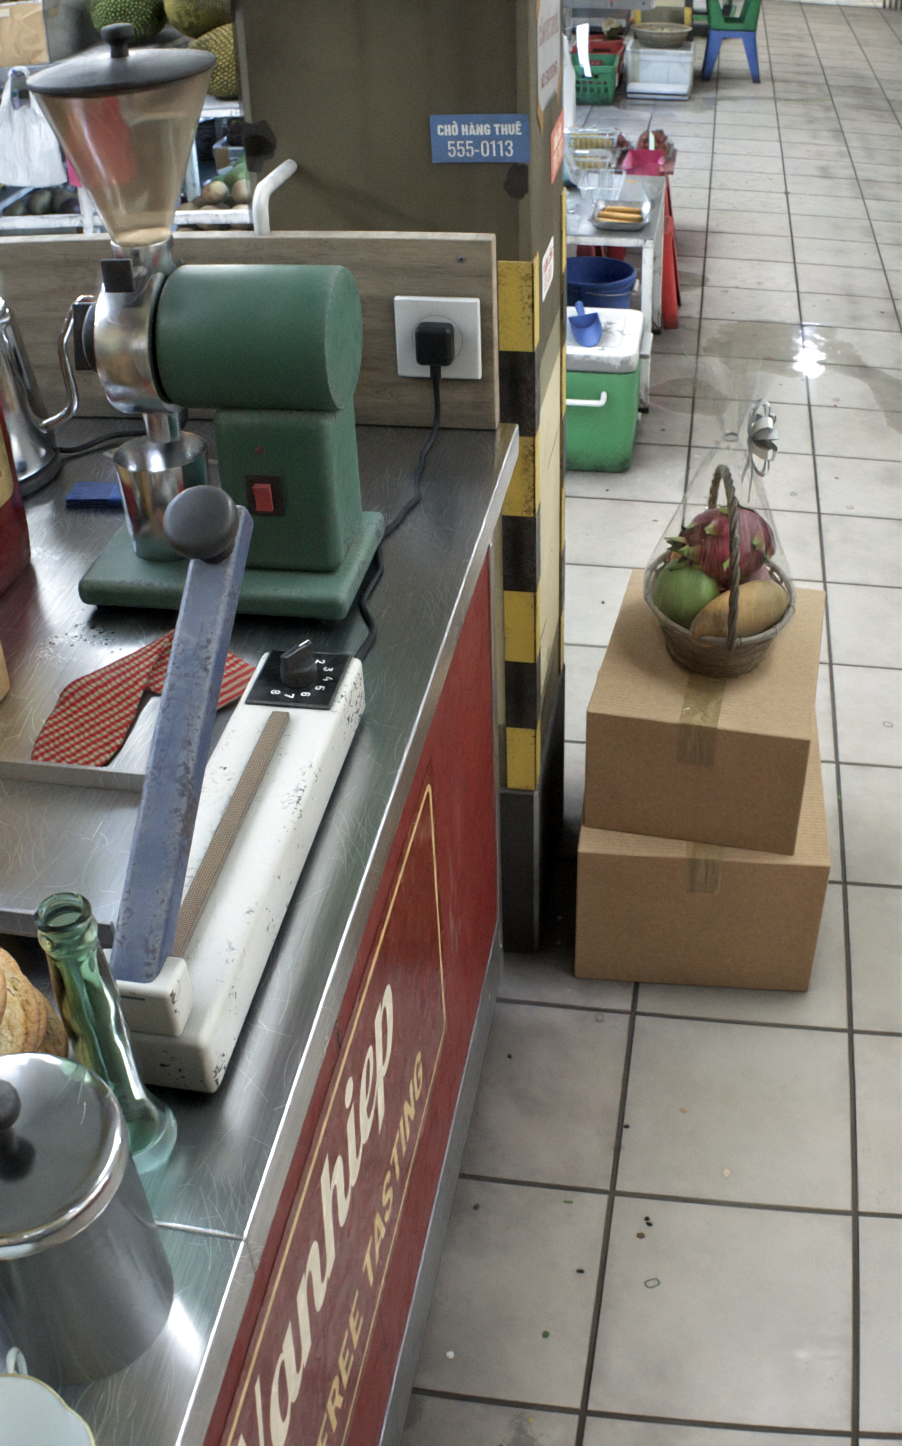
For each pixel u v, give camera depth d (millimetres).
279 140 1378
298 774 883
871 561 2886
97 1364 592
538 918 1968
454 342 1346
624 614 1926
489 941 1736
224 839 825
